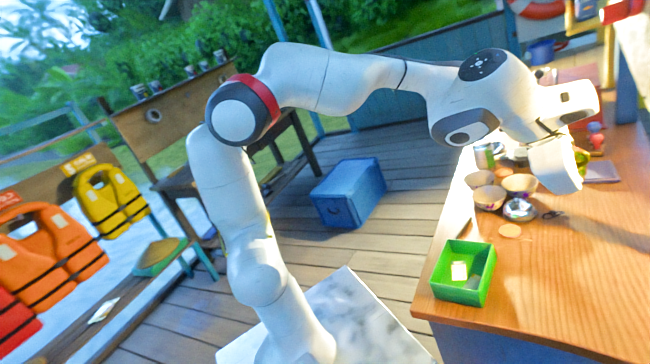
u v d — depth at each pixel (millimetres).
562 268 867
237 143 568
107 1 20886
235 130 550
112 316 2244
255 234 742
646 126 2601
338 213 2790
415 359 784
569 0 1954
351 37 9924
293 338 795
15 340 2067
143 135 2836
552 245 932
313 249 2748
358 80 586
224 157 638
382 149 3887
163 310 2825
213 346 2274
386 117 4322
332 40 11168
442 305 894
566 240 931
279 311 759
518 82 544
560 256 896
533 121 584
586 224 955
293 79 577
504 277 899
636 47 776
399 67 665
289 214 3390
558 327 758
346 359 846
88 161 2482
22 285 2079
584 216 979
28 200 2224
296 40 11706
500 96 554
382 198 3010
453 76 655
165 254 2532
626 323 739
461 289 851
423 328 1815
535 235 979
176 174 2903
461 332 896
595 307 772
